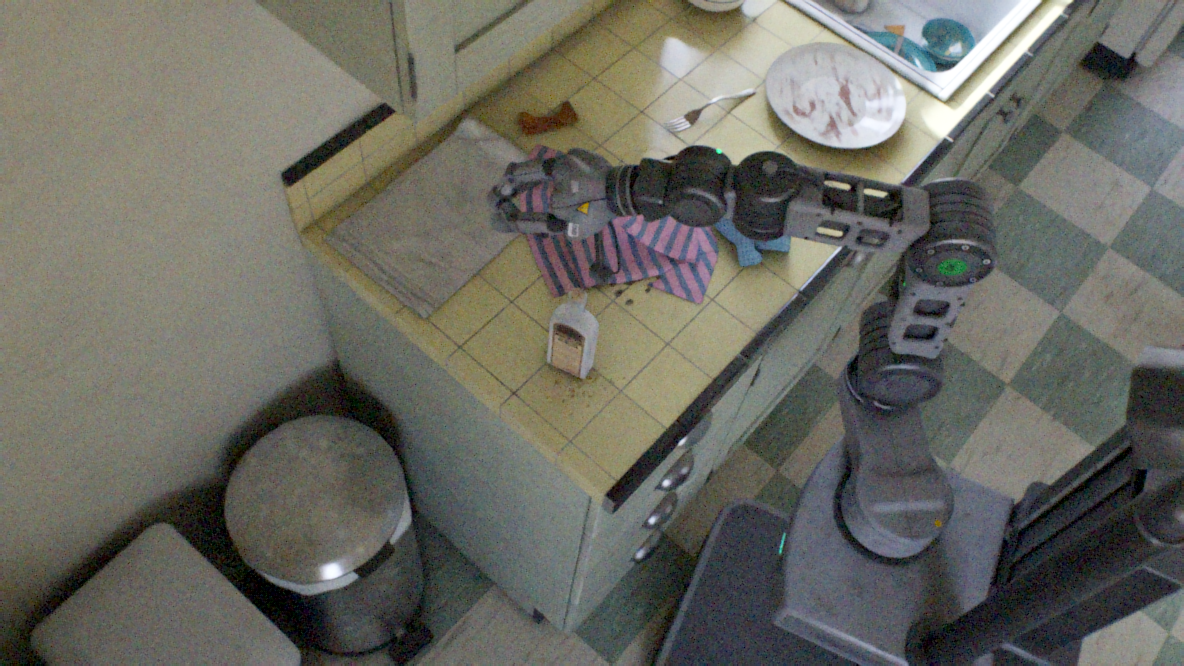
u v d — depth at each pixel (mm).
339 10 985
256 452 1718
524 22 1073
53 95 1052
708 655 1916
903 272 1250
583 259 1541
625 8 1853
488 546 2017
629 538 1838
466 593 2187
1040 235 2849
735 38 1838
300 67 1327
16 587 1549
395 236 1541
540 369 1452
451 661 2111
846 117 1753
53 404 1355
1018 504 1426
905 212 1091
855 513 1352
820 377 2545
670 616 2201
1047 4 1970
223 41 1192
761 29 1857
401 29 930
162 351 1473
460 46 1017
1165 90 3209
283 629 2113
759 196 1071
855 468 1384
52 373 1316
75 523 1569
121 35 1073
